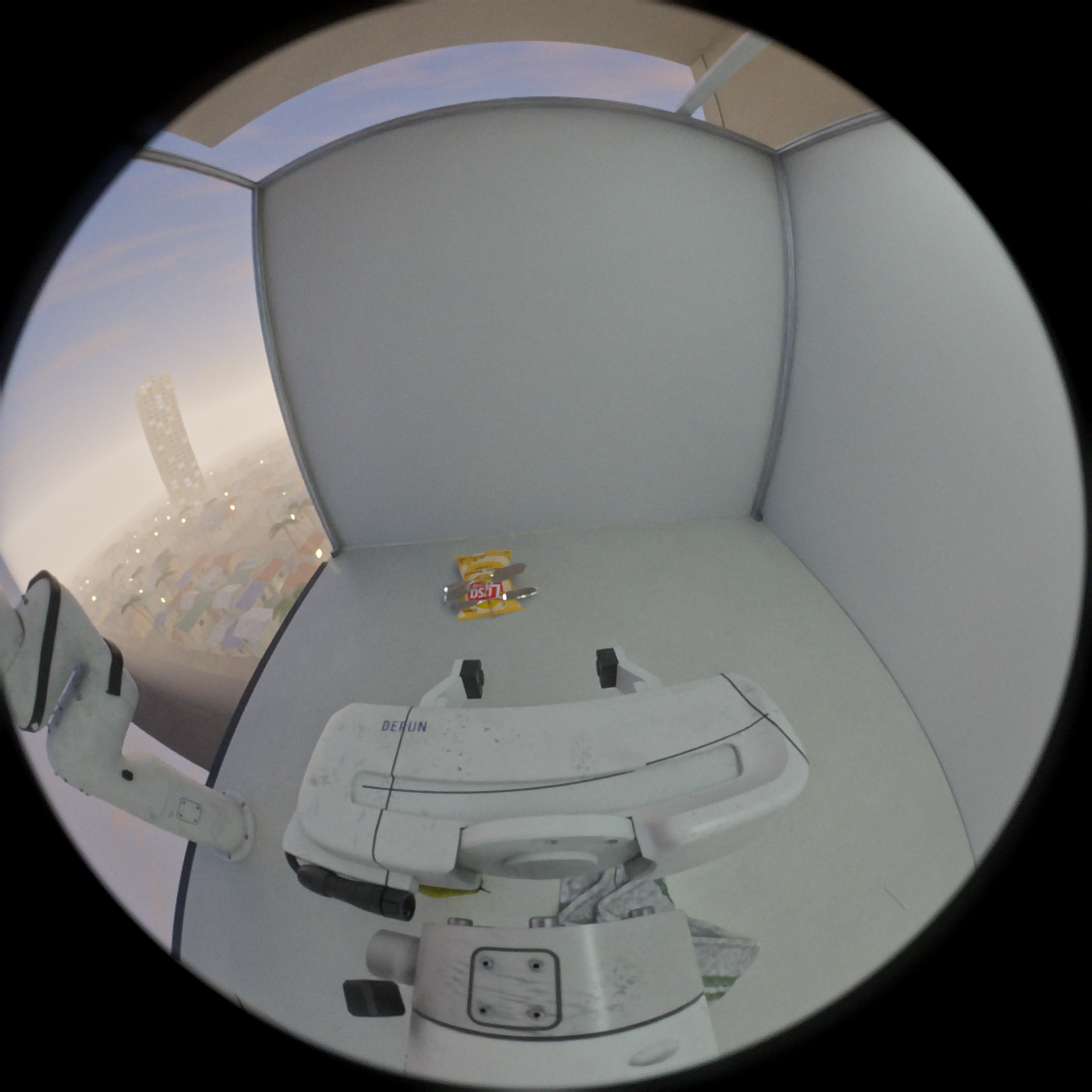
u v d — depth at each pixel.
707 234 0.382
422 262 0.425
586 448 0.668
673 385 0.585
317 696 0.415
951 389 0.145
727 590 0.557
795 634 0.437
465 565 0.616
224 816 0.170
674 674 0.427
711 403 0.605
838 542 0.470
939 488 0.210
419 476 0.687
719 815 0.054
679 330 0.516
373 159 0.259
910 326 0.178
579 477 0.707
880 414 0.311
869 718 0.259
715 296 0.464
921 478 0.246
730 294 0.457
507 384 0.583
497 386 0.584
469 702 0.421
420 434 0.631
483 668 0.471
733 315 0.484
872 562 0.375
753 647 0.438
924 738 0.172
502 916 0.172
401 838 0.062
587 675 0.447
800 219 0.278
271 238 0.313
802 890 0.113
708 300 0.471
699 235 0.386
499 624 0.547
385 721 0.111
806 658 0.391
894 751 0.193
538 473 0.698
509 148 0.284
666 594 0.571
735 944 0.086
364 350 0.514
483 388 0.585
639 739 0.097
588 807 0.076
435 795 0.082
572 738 0.102
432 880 0.058
